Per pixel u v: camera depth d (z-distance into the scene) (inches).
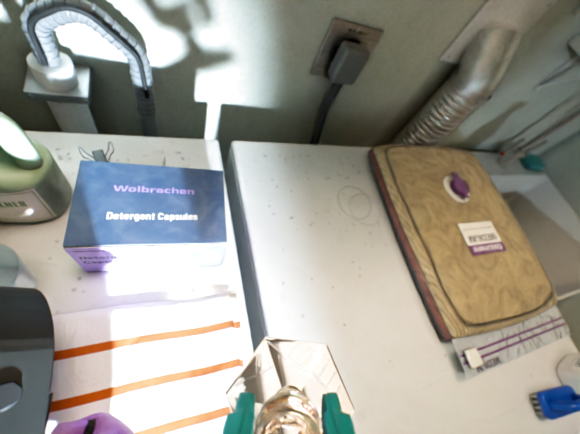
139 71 16.88
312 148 24.01
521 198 51.43
